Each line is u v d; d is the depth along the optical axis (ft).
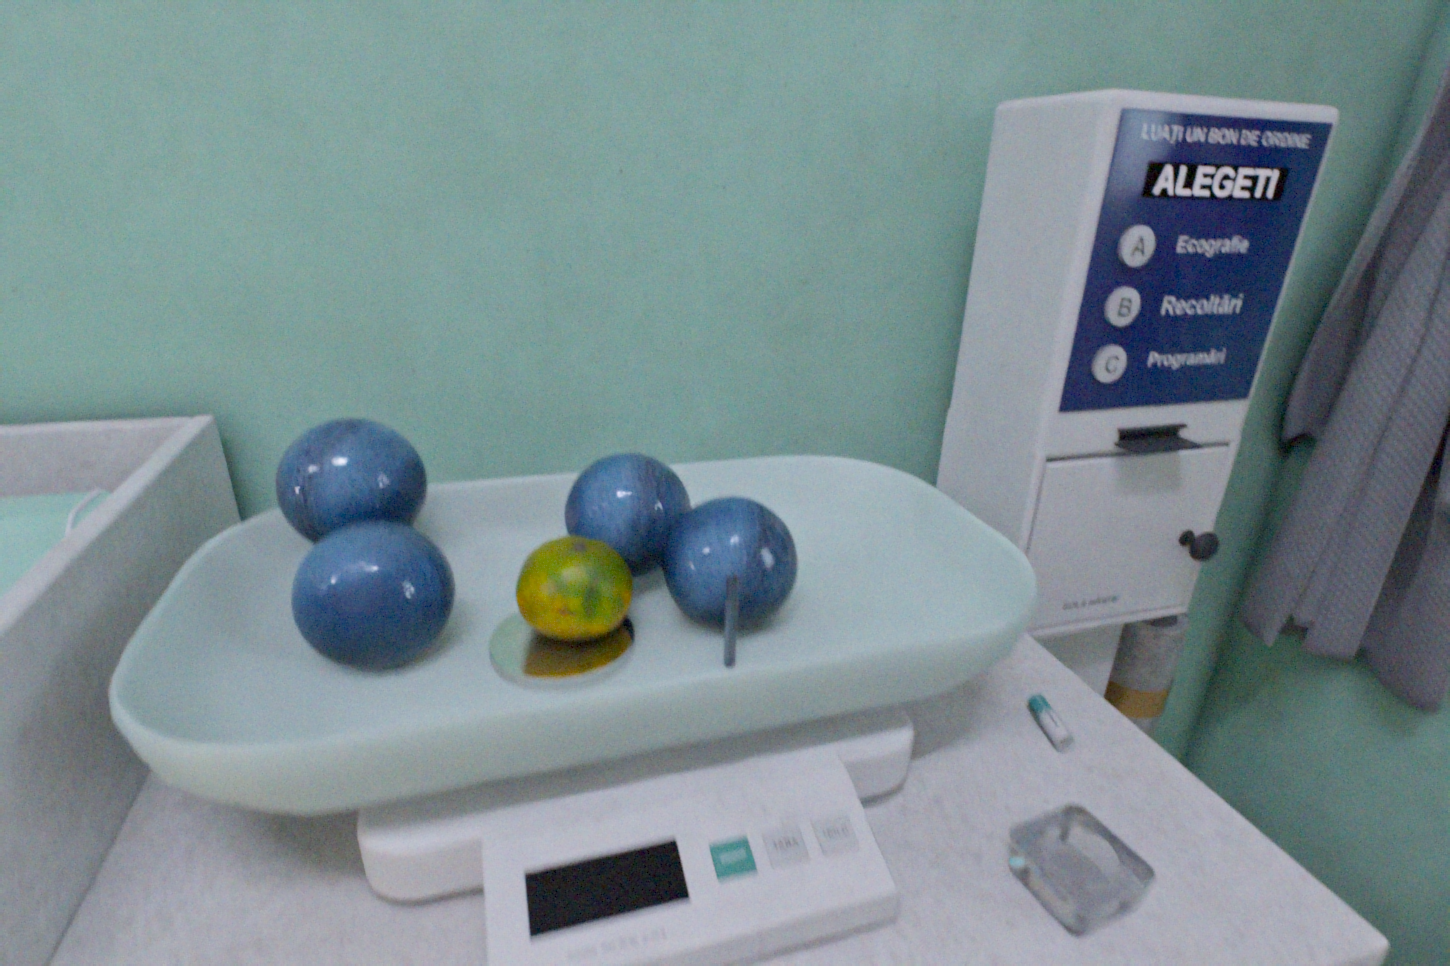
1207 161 2.150
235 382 2.300
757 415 2.875
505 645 1.708
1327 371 3.555
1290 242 2.356
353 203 2.212
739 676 1.332
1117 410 2.417
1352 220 3.391
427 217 2.286
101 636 1.531
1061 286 2.226
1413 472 3.068
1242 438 3.719
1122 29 2.719
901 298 2.867
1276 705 4.054
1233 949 1.356
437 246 2.324
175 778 1.175
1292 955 1.350
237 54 2.003
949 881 1.468
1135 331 2.308
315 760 1.142
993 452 2.604
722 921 1.257
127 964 1.266
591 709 1.257
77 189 2.011
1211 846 1.567
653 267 2.545
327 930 1.333
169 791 1.610
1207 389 2.491
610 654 1.690
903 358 2.970
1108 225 2.134
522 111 2.254
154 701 1.321
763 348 2.777
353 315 2.326
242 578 1.754
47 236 2.030
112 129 1.986
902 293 2.860
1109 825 1.609
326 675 1.634
